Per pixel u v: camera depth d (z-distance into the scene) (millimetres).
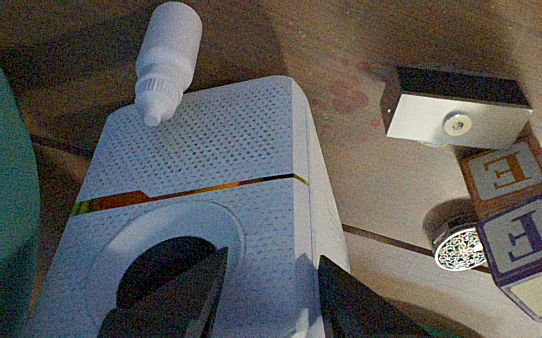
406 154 340
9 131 238
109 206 249
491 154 331
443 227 378
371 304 169
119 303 216
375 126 325
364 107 317
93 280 221
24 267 230
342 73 302
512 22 282
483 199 313
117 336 130
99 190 259
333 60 296
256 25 283
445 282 425
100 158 278
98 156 279
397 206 370
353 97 312
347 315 168
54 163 349
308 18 280
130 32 287
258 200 228
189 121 281
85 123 327
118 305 215
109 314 134
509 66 298
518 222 297
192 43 259
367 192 362
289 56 295
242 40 289
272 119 265
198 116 282
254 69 301
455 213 374
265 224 218
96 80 307
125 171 265
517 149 324
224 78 305
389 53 293
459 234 368
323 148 337
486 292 432
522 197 304
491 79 288
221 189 239
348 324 167
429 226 383
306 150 253
